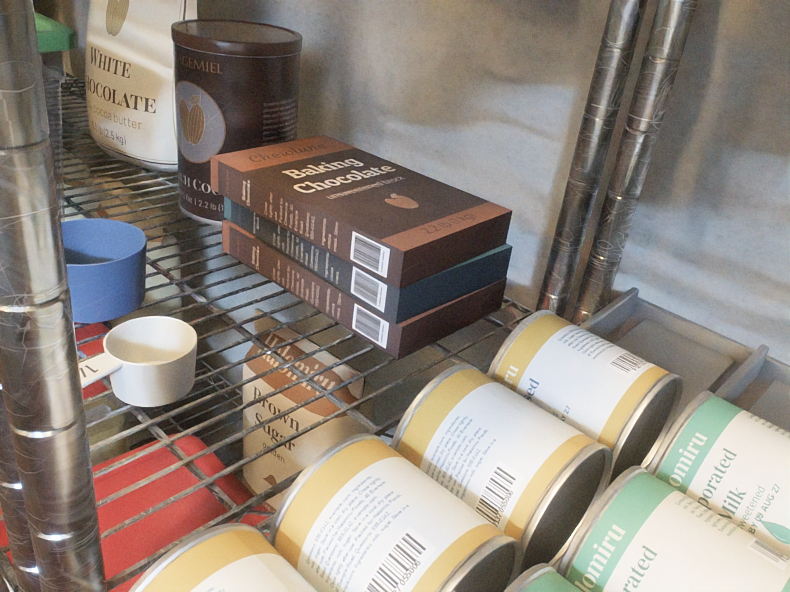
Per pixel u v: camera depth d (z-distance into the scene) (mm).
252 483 877
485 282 603
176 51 672
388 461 309
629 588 275
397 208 571
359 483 295
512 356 388
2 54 185
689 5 466
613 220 541
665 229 602
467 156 730
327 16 815
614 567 280
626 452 368
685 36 478
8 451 280
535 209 689
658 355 499
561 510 328
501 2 651
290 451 793
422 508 285
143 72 793
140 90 801
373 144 821
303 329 1030
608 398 356
